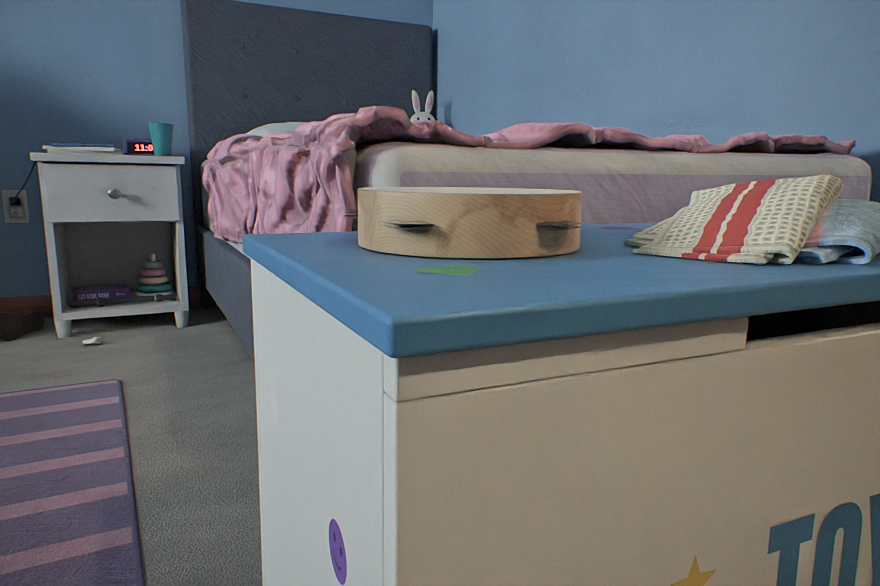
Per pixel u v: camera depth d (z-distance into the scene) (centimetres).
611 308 33.9
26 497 107.3
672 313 35.9
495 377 32.9
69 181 198.7
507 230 47.6
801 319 93.7
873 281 43.5
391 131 77.8
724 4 147.4
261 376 64.3
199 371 174.4
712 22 150.5
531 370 33.8
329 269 42.2
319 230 90.7
